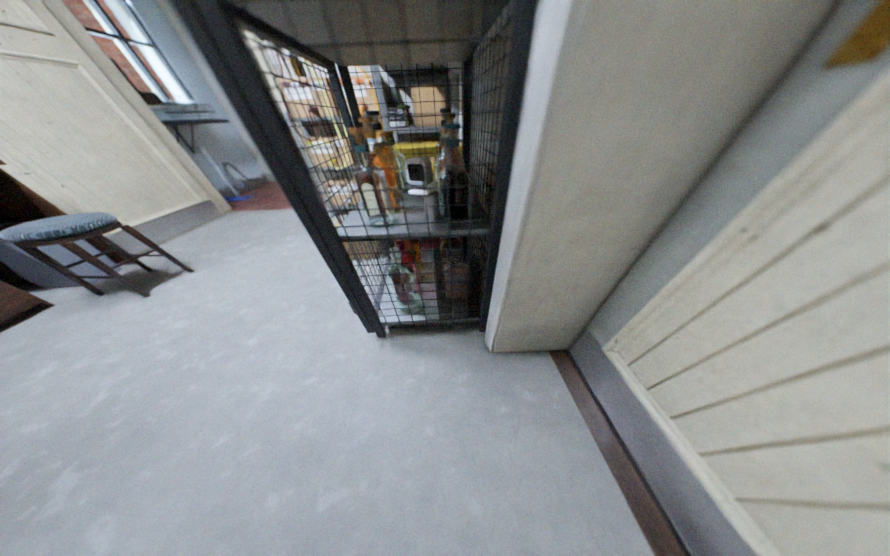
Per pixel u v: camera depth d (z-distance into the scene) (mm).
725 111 328
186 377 862
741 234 349
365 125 582
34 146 1307
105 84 1600
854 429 268
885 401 248
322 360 902
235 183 3033
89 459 657
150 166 1822
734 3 253
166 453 662
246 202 2785
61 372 899
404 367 863
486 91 665
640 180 400
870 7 237
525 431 676
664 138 351
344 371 859
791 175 291
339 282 719
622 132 343
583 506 543
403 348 935
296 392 798
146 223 1777
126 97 1734
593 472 594
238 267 1515
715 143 360
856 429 267
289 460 638
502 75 479
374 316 868
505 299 648
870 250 248
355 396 779
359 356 911
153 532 533
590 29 263
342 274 696
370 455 641
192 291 1312
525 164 397
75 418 753
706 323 411
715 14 258
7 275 1413
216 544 515
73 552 512
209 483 603
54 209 1281
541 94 324
